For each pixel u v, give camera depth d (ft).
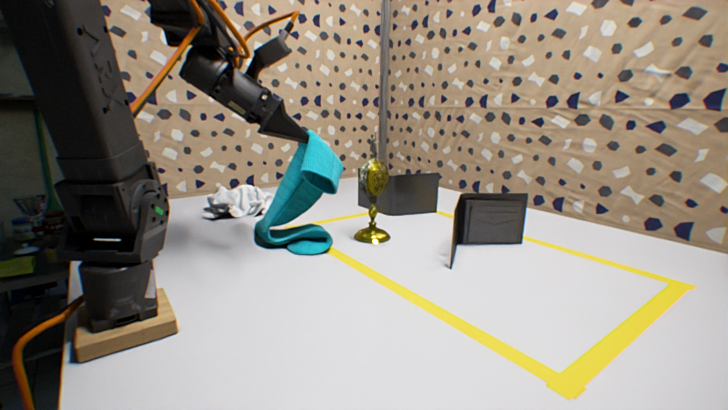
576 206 2.550
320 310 1.380
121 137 1.087
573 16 2.402
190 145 2.996
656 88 2.106
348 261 1.819
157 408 0.926
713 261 1.863
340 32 3.562
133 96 2.704
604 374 1.060
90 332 1.130
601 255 1.927
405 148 3.857
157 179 1.259
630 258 1.891
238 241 2.074
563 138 2.558
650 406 0.947
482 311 1.384
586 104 2.411
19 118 7.393
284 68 3.316
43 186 7.828
